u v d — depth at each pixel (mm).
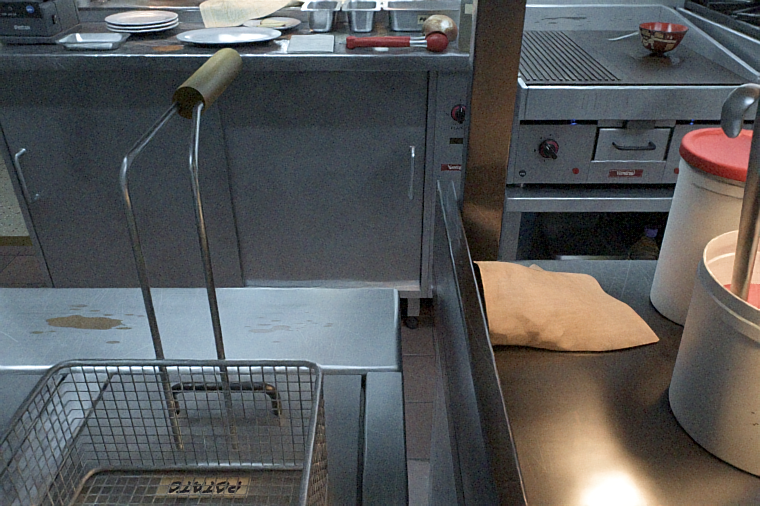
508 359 559
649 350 569
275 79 1642
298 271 1955
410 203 1832
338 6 1772
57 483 480
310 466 355
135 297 694
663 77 1534
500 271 563
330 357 607
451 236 549
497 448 343
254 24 1827
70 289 708
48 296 696
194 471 490
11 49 1595
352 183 1798
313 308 676
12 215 2792
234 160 1761
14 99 1647
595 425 491
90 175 1761
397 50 1587
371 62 1558
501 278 558
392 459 499
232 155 1753
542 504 428
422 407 1774
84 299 691
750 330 403
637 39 1906
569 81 1503
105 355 609
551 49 1778
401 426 530
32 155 1729
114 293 701
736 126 335
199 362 438
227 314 667
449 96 1640
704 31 1793
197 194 381
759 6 1750
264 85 1650
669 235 588
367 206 1837
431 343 2018
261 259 1932
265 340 629
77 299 691
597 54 1739
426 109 1719
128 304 683
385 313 668
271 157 1756
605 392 523
